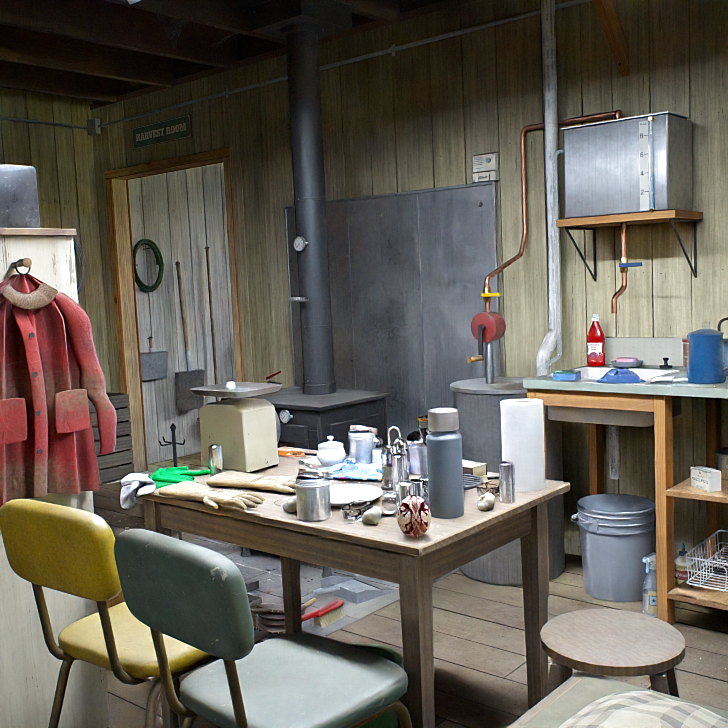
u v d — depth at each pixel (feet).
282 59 16.300
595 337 12.475
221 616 5.138
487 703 8.909
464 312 14.102
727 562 11.232
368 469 8.412
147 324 21.789
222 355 23.655
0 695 7.902
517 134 13.311
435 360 14.570
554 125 12.571
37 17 13.976
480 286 13.857
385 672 6.245
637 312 12.375
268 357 17.360
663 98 11.837
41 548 6.617
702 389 9.865
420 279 14.591
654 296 12.194
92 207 20.529
